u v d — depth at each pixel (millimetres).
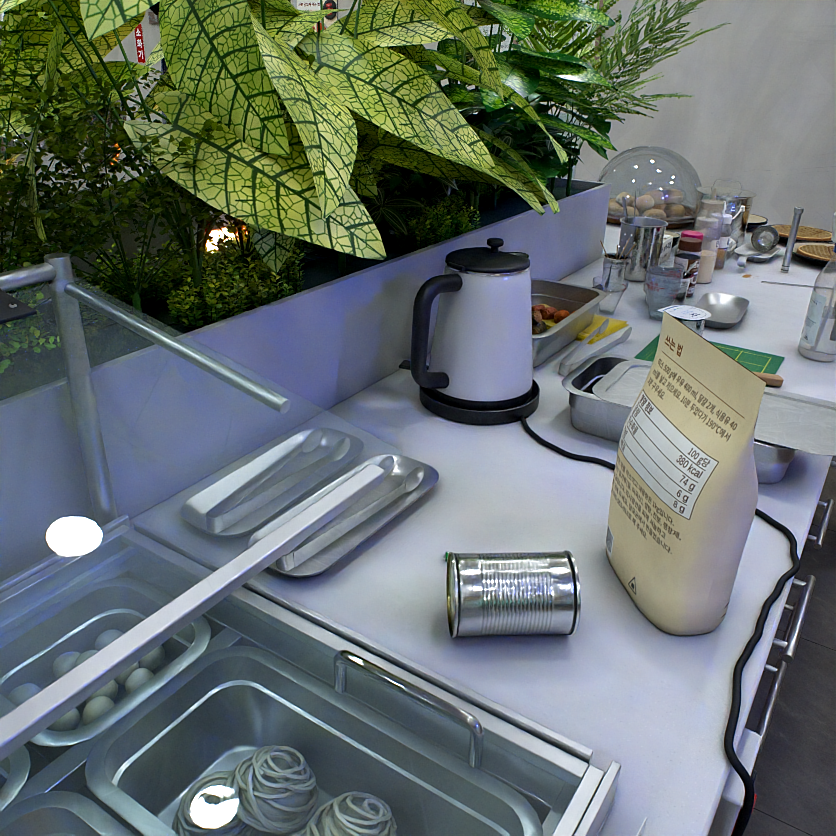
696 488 625
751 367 1279
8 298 603
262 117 725
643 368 1109
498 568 662
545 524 853
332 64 829
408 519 855
